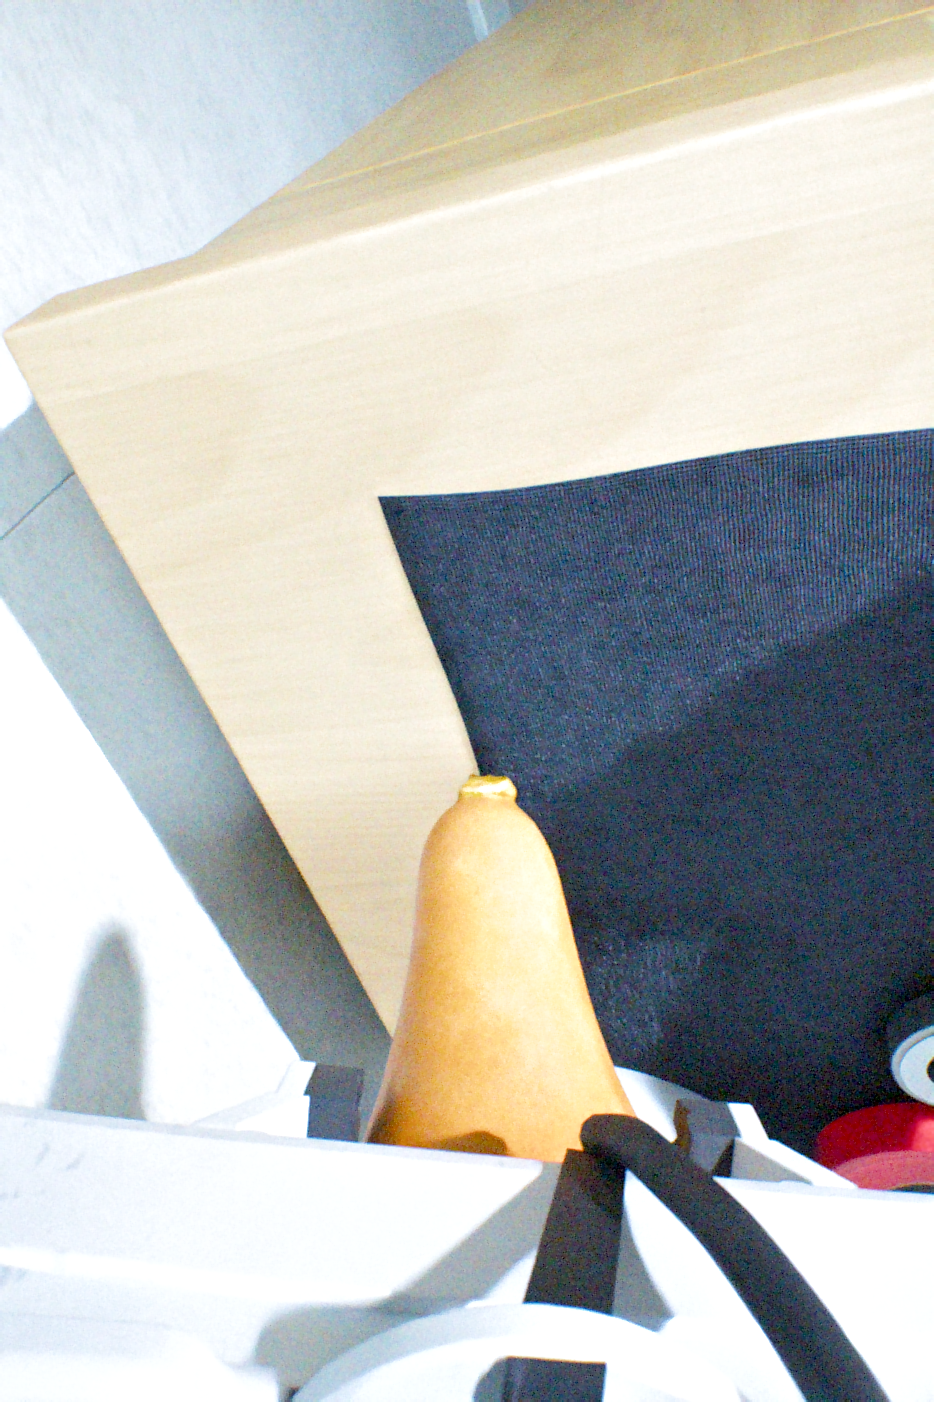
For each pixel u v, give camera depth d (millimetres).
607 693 316
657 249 238
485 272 250
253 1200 150
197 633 341
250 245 277
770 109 224
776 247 232
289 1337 126
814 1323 111
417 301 258
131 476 309
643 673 308
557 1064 211
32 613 395
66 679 408
